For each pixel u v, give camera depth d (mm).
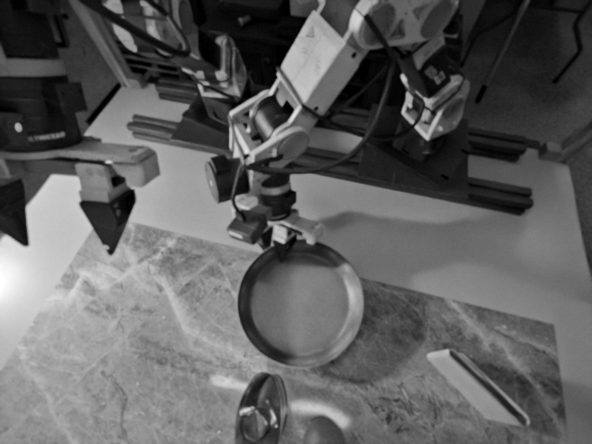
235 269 541
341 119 659
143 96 762
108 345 485
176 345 483
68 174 231
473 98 1980
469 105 1950
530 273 527
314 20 316
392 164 588
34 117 207
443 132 529
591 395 440
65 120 224
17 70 192
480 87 2028
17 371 469
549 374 453
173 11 325
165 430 429
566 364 460
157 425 432
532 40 2259
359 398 443
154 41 203
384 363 465
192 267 544
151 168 246
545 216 580
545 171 629
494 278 525
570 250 546
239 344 481
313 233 448
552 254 543
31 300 522
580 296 507
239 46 1497
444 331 485
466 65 2138
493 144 615
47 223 594
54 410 444
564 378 451
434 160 579
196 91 707
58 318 506
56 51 213
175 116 726
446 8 303
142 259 553
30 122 207
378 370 460
